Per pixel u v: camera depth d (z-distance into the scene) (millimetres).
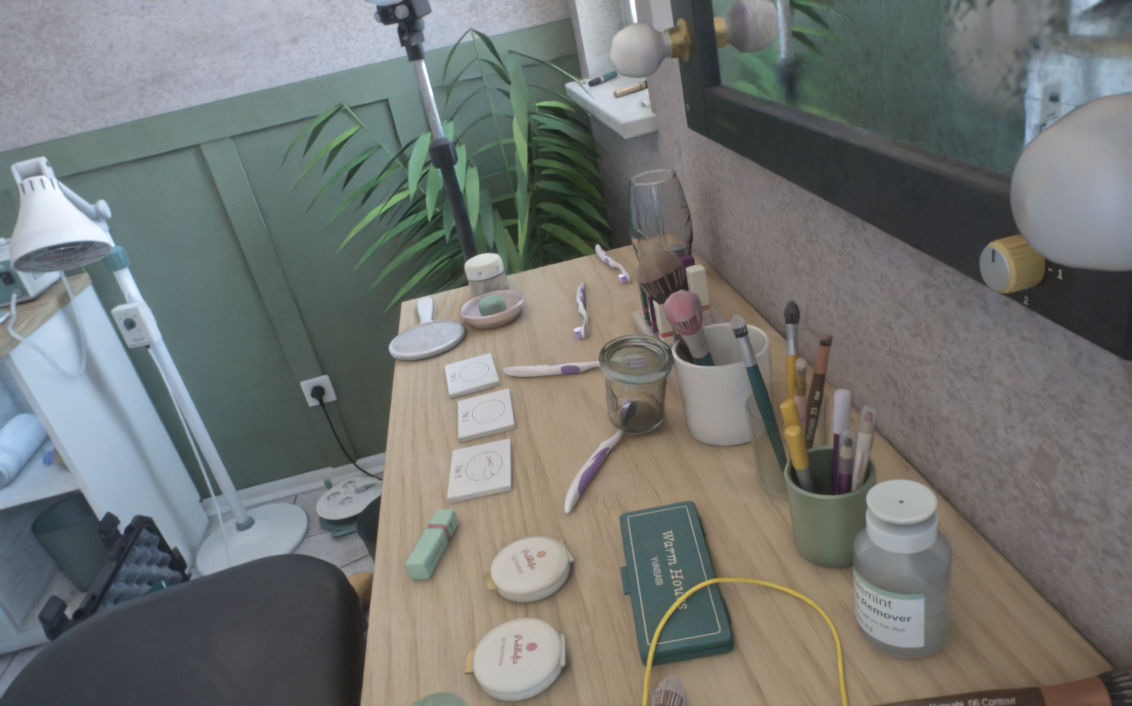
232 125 1904
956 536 611
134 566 1462
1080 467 476
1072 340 455
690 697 530
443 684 583
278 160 1965
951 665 510
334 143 1840
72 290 1877
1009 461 550
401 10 1284
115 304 2050
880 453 721
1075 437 474
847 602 575
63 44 1781
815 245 797
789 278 895
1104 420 445
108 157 1888
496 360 1064
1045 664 497
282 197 2005
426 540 711
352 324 2180
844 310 767
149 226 1981
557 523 727
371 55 1898
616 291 1195
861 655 532
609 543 687
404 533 760
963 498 628
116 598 1398
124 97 1848
